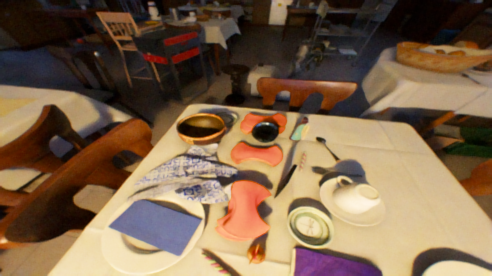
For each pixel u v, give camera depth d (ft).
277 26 17.984
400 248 1.091
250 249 1.050
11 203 1.819
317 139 1.819
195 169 1.477
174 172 1.429
